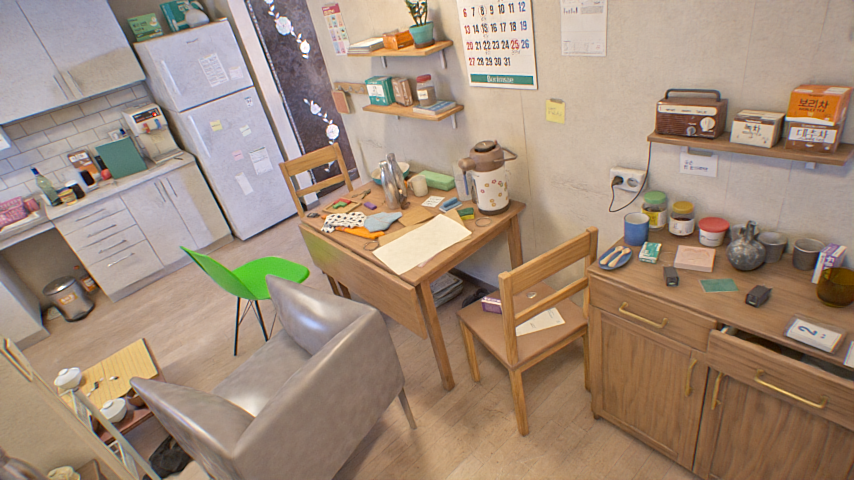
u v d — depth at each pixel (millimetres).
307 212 4335
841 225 1270
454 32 1991
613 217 1835
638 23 1409
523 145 2009
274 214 4150
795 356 1238
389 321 2765
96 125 3701
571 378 2143
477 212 2158
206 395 1613
